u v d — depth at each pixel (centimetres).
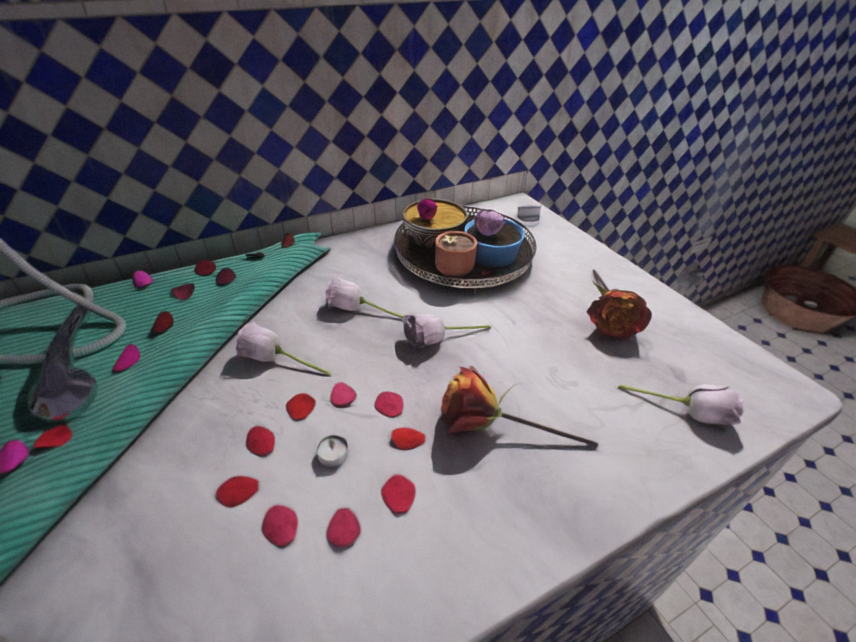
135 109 71.7
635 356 73.3
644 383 68.9
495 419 63.4
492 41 92.2
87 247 79.7
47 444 55.7
